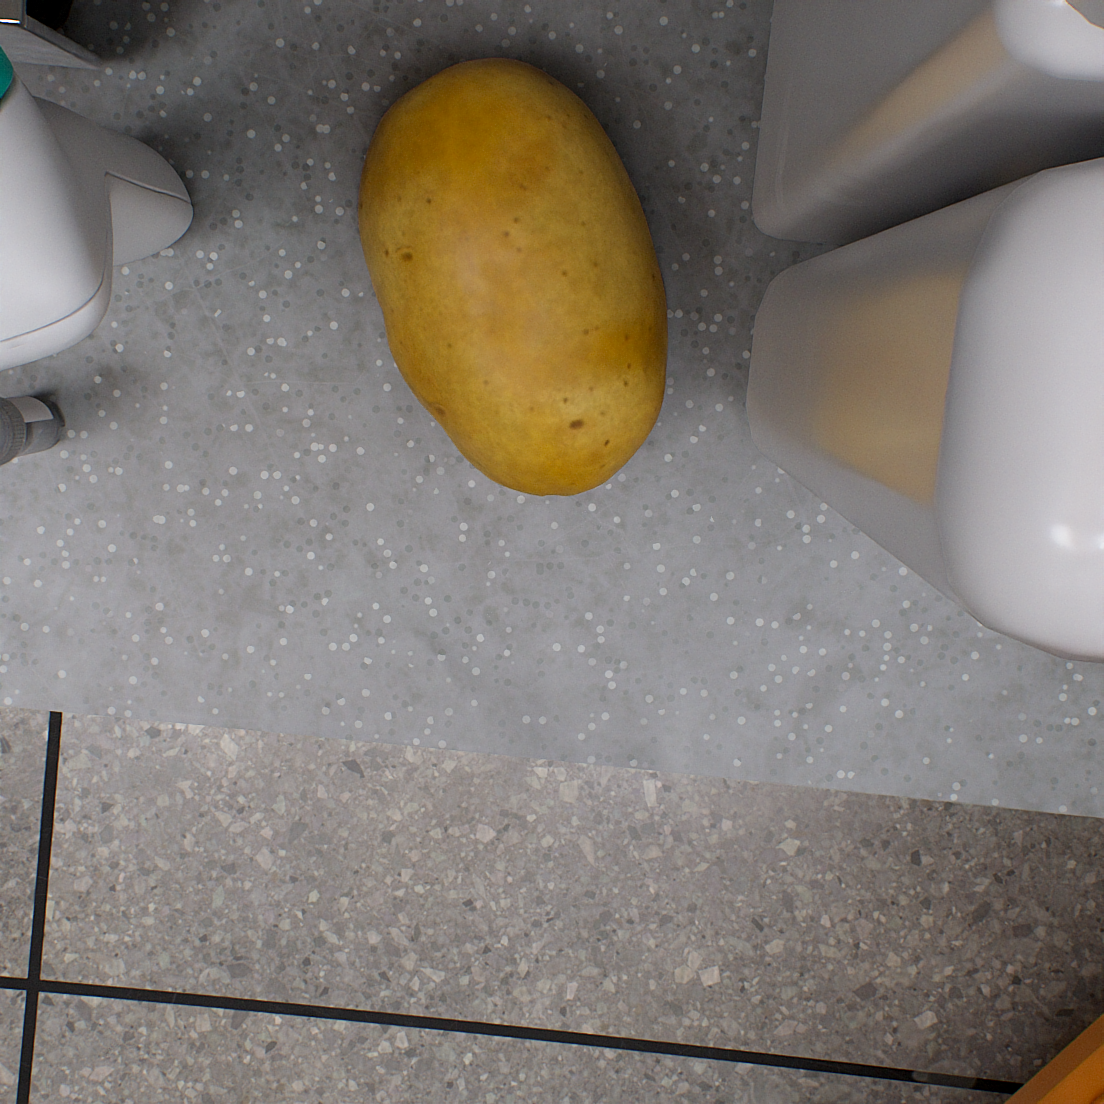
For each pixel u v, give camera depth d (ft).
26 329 1.058
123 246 1.364
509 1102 4.615
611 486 1.519
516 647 1.533
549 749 1.540
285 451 1.525
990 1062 4.571
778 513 1.517
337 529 1.529
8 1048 4.639
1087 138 0.668
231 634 1.539
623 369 1.377
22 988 4.627
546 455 1.383
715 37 1.486
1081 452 0.542
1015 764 1.530
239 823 4.574
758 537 1.520
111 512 1.533
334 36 1.495
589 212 1.359
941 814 4.522
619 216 1.374
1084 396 0.541
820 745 1.533
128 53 1.501
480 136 1.351
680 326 1.507
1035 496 0.546
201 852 4.583
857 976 4.562
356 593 1.533
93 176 1.145
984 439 0.556
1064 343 0.541
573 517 1.523
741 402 1.510
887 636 1.524
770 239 1.499
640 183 1.498
